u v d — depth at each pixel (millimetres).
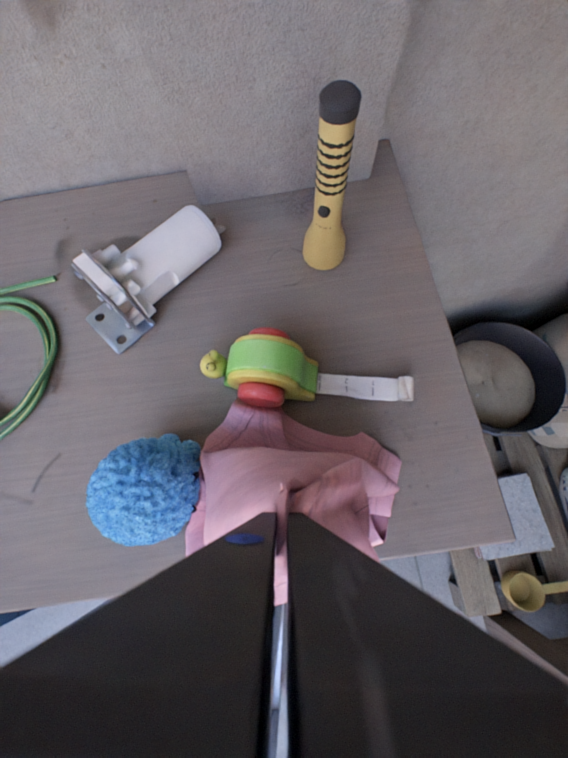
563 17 308
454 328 1058
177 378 321
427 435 292
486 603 901
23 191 402
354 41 252
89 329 343
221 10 225
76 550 282
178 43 238
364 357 316
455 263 688
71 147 361
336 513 127
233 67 257
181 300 346
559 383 818
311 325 329
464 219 561
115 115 337
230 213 375
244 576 54
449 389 303
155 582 51
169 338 334
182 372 323
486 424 794
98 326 336
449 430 292
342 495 129
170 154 384
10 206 398
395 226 357
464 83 352
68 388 325
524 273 771
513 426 877
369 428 297
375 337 322
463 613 919
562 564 916
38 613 1038
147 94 323
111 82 309
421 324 323
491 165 461
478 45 320
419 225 560
